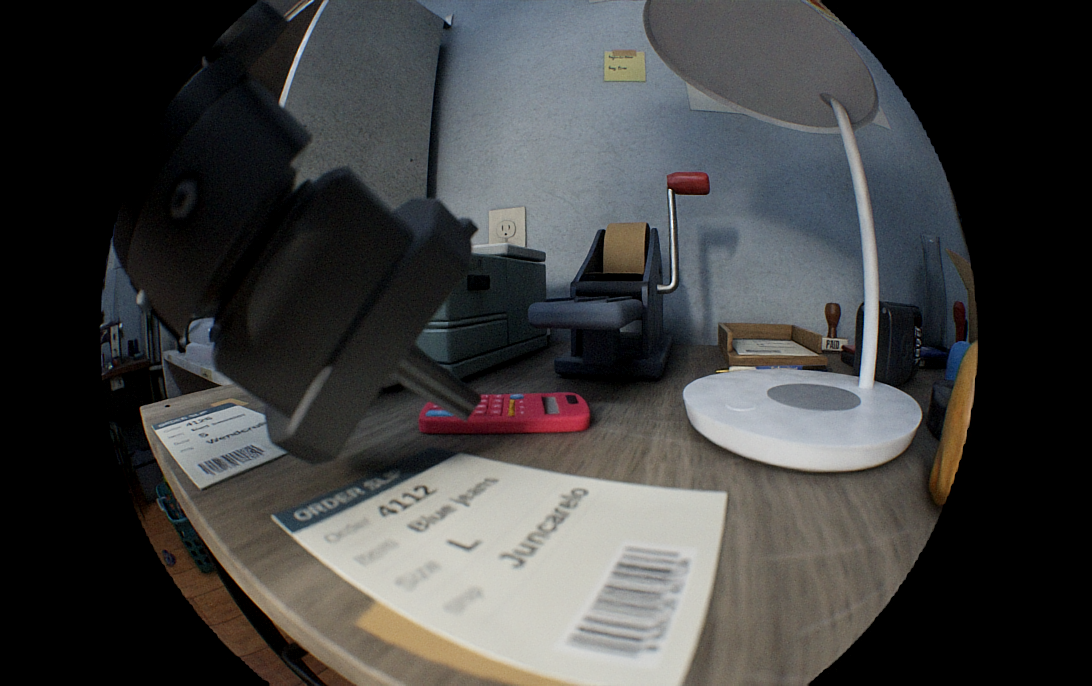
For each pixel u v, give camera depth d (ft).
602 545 0.377
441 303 0.478
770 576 0.272
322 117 1.425
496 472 0.573
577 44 1.969
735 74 0.748
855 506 0.332
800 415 0.572
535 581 0.320
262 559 0.281
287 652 0.317
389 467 0.573
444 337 1.094
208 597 1.879
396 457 0.627
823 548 0.281
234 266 0.295
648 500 0.468
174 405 0.728
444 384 0.577
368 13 1.433
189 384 2.731
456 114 2.316
